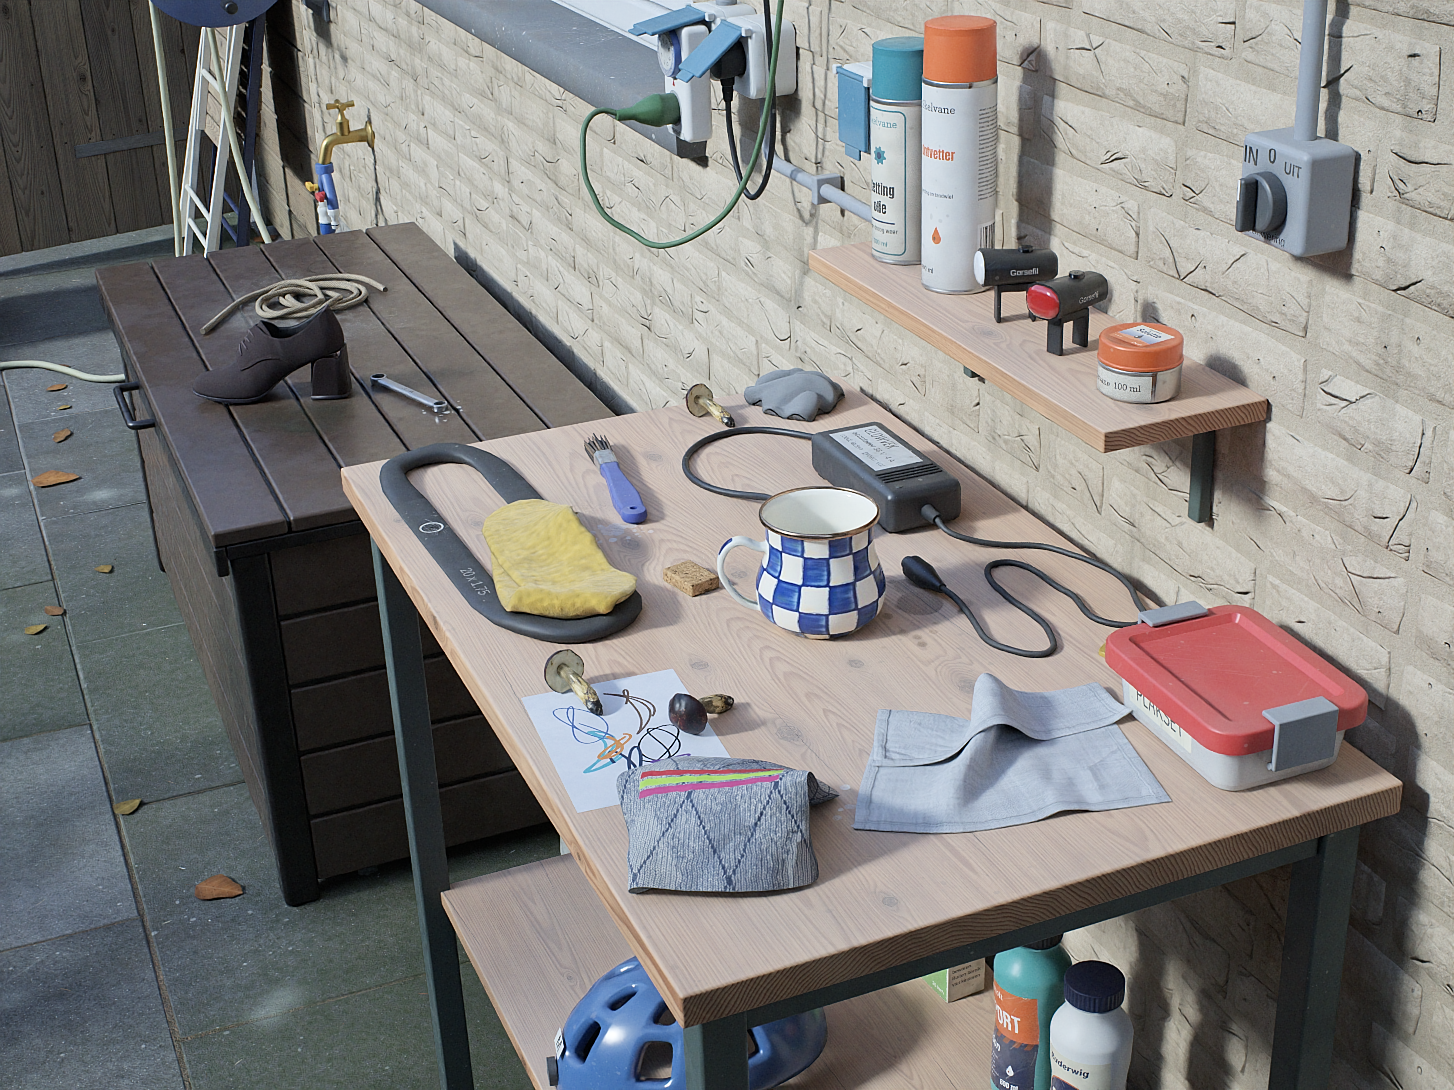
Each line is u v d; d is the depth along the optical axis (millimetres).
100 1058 2518
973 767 1434
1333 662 1513
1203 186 1550
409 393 2924
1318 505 1492
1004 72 1799
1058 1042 1719
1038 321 1699
